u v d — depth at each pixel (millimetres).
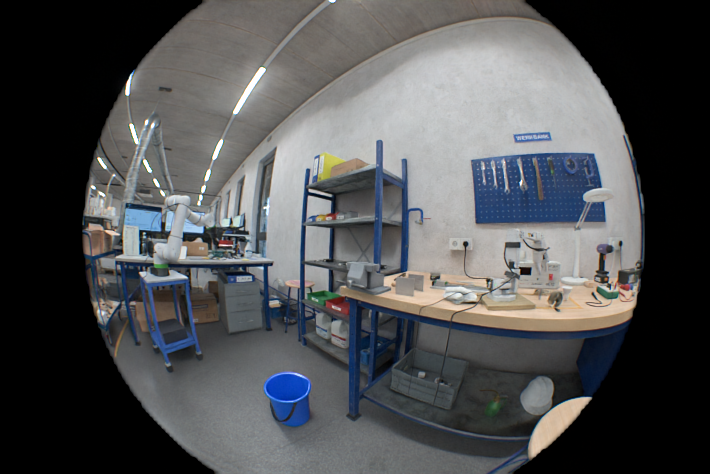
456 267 1234
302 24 1226
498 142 1048
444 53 1256
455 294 619
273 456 414
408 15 1137
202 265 1396
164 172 3115
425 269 1384
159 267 886
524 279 715
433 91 1363
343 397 1010
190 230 1748
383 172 1309
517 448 269
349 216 1460
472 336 1097
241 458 309
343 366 1401
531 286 686
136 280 1461
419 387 799
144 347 703
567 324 299
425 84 1411
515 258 548
